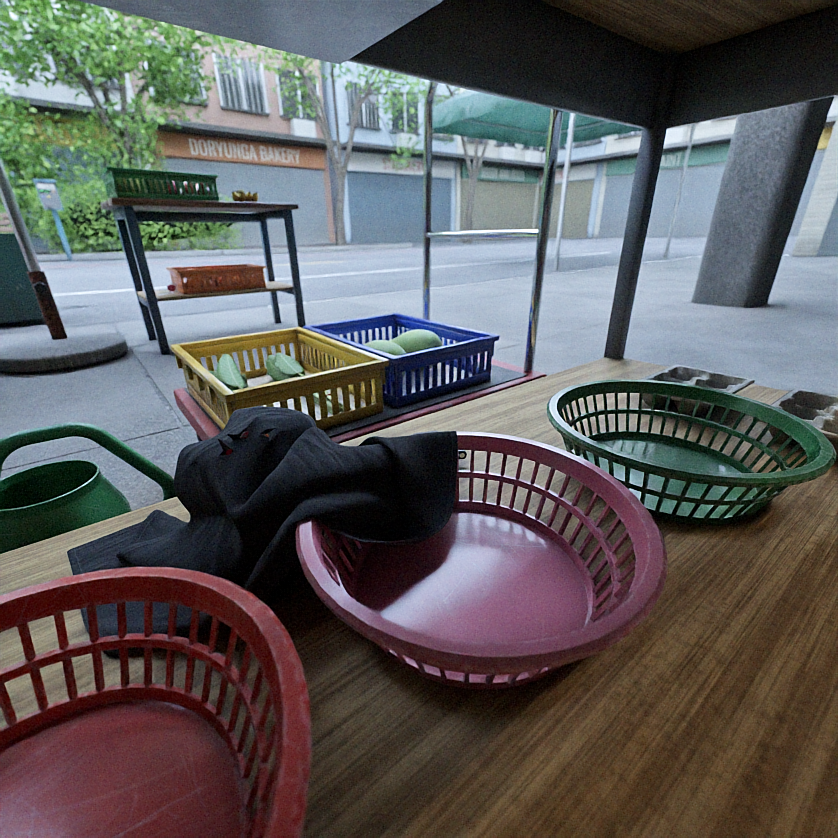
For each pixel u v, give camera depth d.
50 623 0.330
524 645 0.218
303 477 0.340
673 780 0.230
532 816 0.217
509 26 0.545
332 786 0.229
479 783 0.229
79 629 0.324
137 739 0.249
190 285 1.964
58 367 1.688
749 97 0.695
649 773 0.233
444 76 0.511
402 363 0.820
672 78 0.763
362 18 0.344
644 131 0.804
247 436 0.371
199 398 0.861
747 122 2.494
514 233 0.982
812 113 2.322
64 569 0.382
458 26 0.503
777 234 2.565
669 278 4.351
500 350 1.893
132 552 0.382
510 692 0.273
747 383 0.690
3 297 2.468
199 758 0.239
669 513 0.420
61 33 8.160
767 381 1.452
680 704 0.266
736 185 2.599
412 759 0.240
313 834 0.212
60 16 8.904
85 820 0.217
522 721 0.257
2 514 0.482
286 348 1.060
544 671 0.273
